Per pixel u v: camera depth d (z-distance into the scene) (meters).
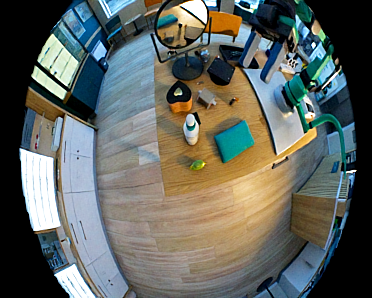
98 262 0.536
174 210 1.026
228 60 0.362
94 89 1.140
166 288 0.828
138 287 0.819
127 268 0.901
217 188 1.029
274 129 0.320
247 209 0.963
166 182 0.335
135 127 1.194
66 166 0.552
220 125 0.349
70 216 0.435
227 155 0.317
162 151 0.350
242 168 0.323
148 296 0.773
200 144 0.345
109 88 1.378
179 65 0.383
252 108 0.350
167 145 0.352
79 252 0.327
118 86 1.351
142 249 0.963
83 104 0.931
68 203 0.467
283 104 0.295
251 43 0.089
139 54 1.440
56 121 0.395
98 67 1.135
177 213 1.019
